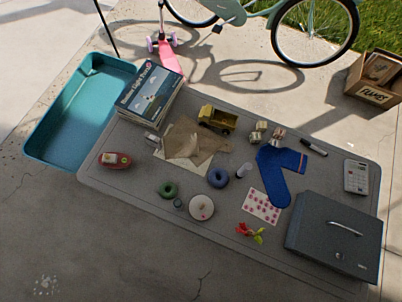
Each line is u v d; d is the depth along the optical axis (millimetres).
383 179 1801
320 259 768
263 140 1009
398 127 1986
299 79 2082
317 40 2273
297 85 2056
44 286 1372
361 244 796
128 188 888
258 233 802
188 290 1426
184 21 2151
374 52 1975
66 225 1498
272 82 2045
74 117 1502
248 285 1463
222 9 1886
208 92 1952
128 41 2074
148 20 2182
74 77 1511
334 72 2145
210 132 999
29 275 1385
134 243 1494
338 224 778
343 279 837
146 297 1395
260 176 949
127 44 2061
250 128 1025
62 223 1501
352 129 1941
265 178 944
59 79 1877
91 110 1530
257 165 965
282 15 1785
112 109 1545
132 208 1570
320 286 822
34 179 1584
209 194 906
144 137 968
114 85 1612
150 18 2193
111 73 1645
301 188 946
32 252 1429
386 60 1947
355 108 2020
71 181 1599
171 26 2179
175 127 994
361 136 1924
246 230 804
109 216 1540
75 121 1493
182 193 898
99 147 936
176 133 984
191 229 854
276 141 967
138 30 2128
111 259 1451
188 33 2166
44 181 1584
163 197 870
